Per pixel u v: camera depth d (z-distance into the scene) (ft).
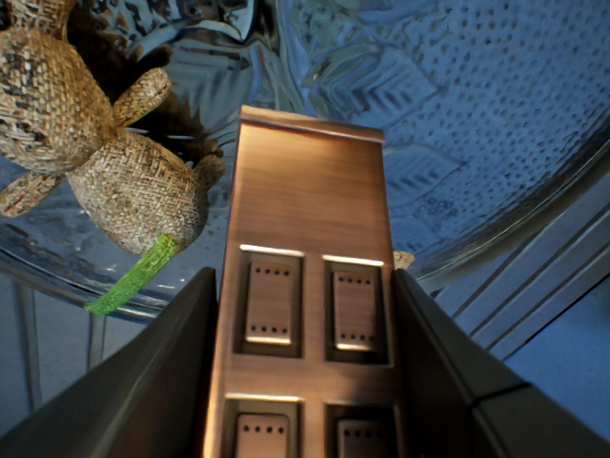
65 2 0.393
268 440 0.232
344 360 0.269
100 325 0.965
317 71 0.592
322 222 0.312
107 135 0.479
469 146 0.745
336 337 0.270
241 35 0.540
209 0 0.505
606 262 1.130
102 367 0.200
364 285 0.293
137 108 0.503
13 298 0.797
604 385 1.164
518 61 0.645
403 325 0.271
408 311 0.260
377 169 0.351
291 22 0.541
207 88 0.578
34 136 0.418
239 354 0.253
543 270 1.106
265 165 0.328
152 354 0.209
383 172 0.351
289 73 0.584
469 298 1.159
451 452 0.197
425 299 0.259
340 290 0.287
